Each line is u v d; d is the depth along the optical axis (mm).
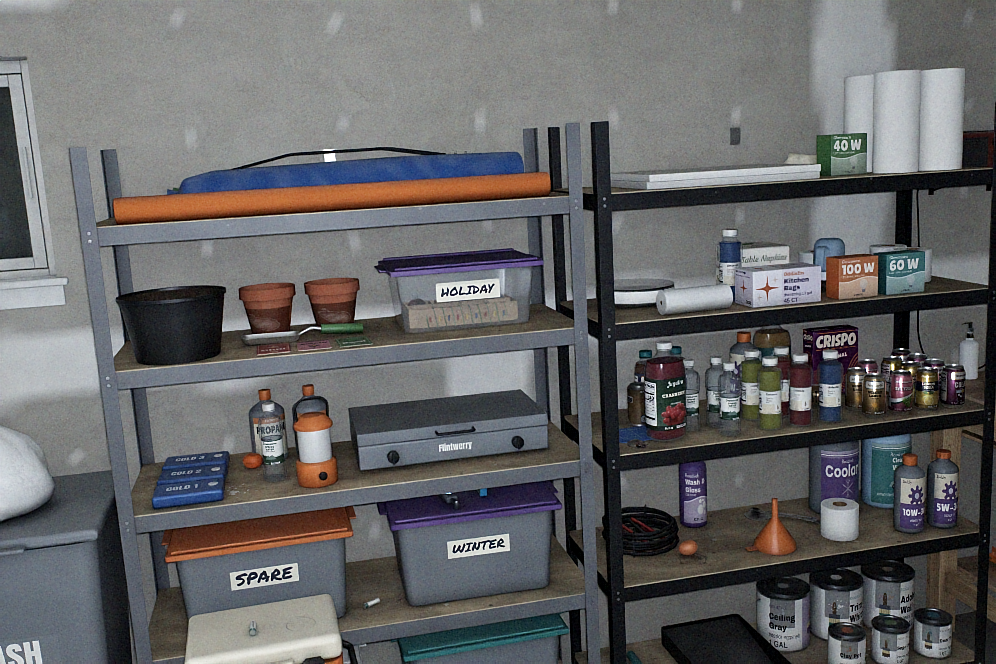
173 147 2702
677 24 2967
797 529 3049
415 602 2663
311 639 2191
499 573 2695
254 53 2709
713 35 2998
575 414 3071
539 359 3017
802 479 3330
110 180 2655
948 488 2964
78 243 2688
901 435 3143
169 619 2673
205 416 2843
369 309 2899
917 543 2918
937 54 3179
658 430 2728
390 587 2796
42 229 2737
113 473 2354
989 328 2845
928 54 3172
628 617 3267
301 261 2832
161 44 2652
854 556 2875
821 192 2656
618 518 2677
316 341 2543
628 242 3047
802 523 3094
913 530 2962
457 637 2731
